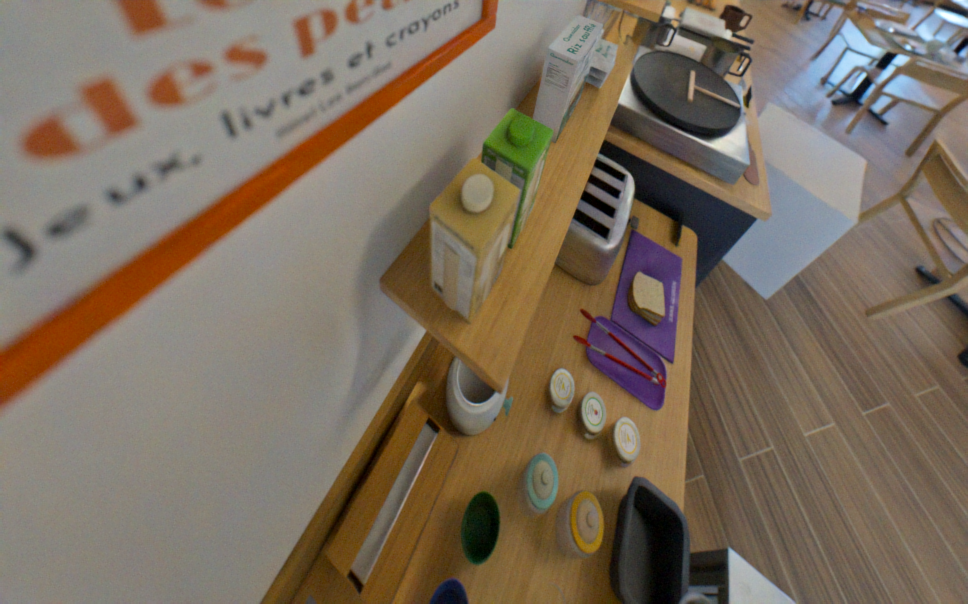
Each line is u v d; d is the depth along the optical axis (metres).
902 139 2.789
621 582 0.515
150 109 0.149
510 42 0.556
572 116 0.734
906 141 2.775
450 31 0.353
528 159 0.405
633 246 1.035
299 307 0.309
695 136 1.060
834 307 1.605
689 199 1.128
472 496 0.617
